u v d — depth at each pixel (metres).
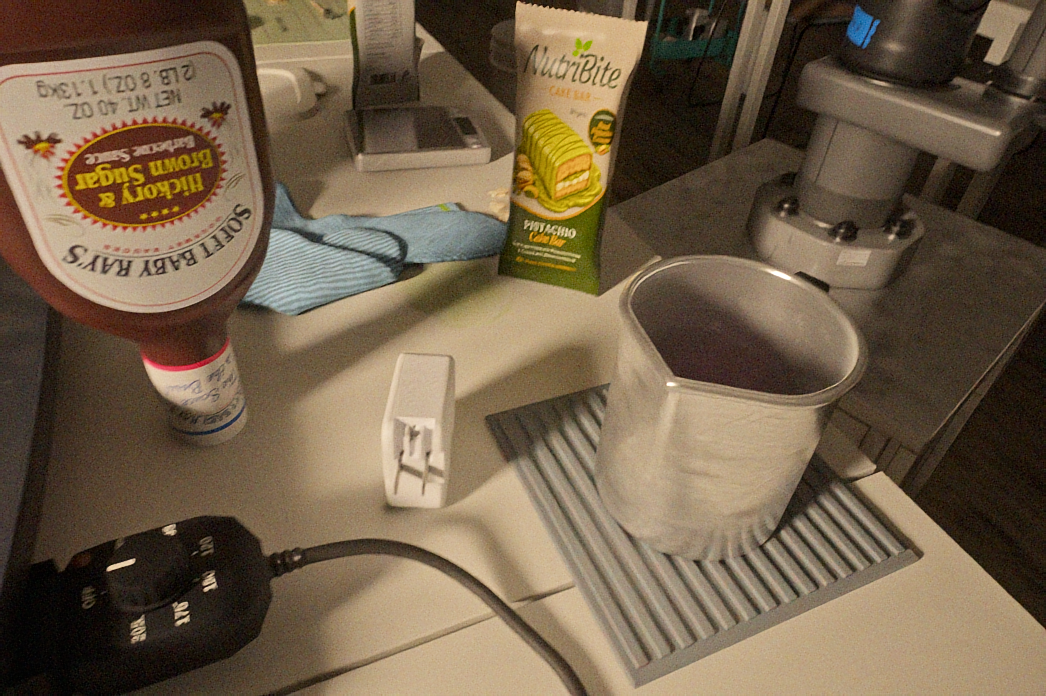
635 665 0.303
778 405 0.270
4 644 0.240
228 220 0.307
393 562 0.338
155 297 0.307
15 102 0.237
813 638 0.323
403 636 0.310
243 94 0.286
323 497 0.364
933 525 0.379
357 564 0.335
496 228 0.571
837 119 0.631
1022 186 2.514
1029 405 1.599
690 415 0.286
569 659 0.307
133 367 0.426
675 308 0.364
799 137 2.711
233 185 0.300
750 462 0.296
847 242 0.665
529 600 0.332
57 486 0.357
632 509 0.340
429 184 0.633
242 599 0.273
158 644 0.258
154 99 0.259
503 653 0.307
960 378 0.594
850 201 0.664
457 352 0.459
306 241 0.508
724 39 2.969
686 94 2.982
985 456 1.464
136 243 0.286
